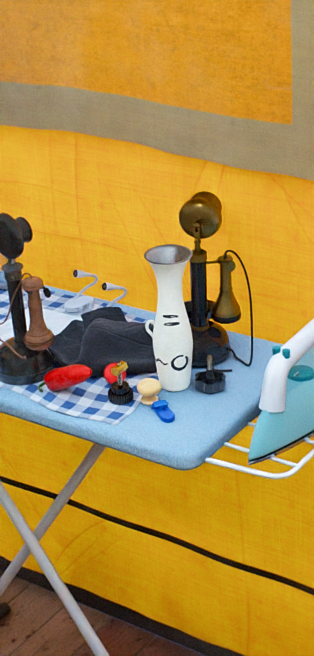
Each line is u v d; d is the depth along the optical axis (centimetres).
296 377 188.6
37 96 234.5
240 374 203.5
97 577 285.5
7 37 232.6
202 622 269.6
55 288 237.7
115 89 224.4
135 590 279.5
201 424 190.4
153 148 224.7
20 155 245.8
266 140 209.1
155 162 227.4
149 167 228.7
